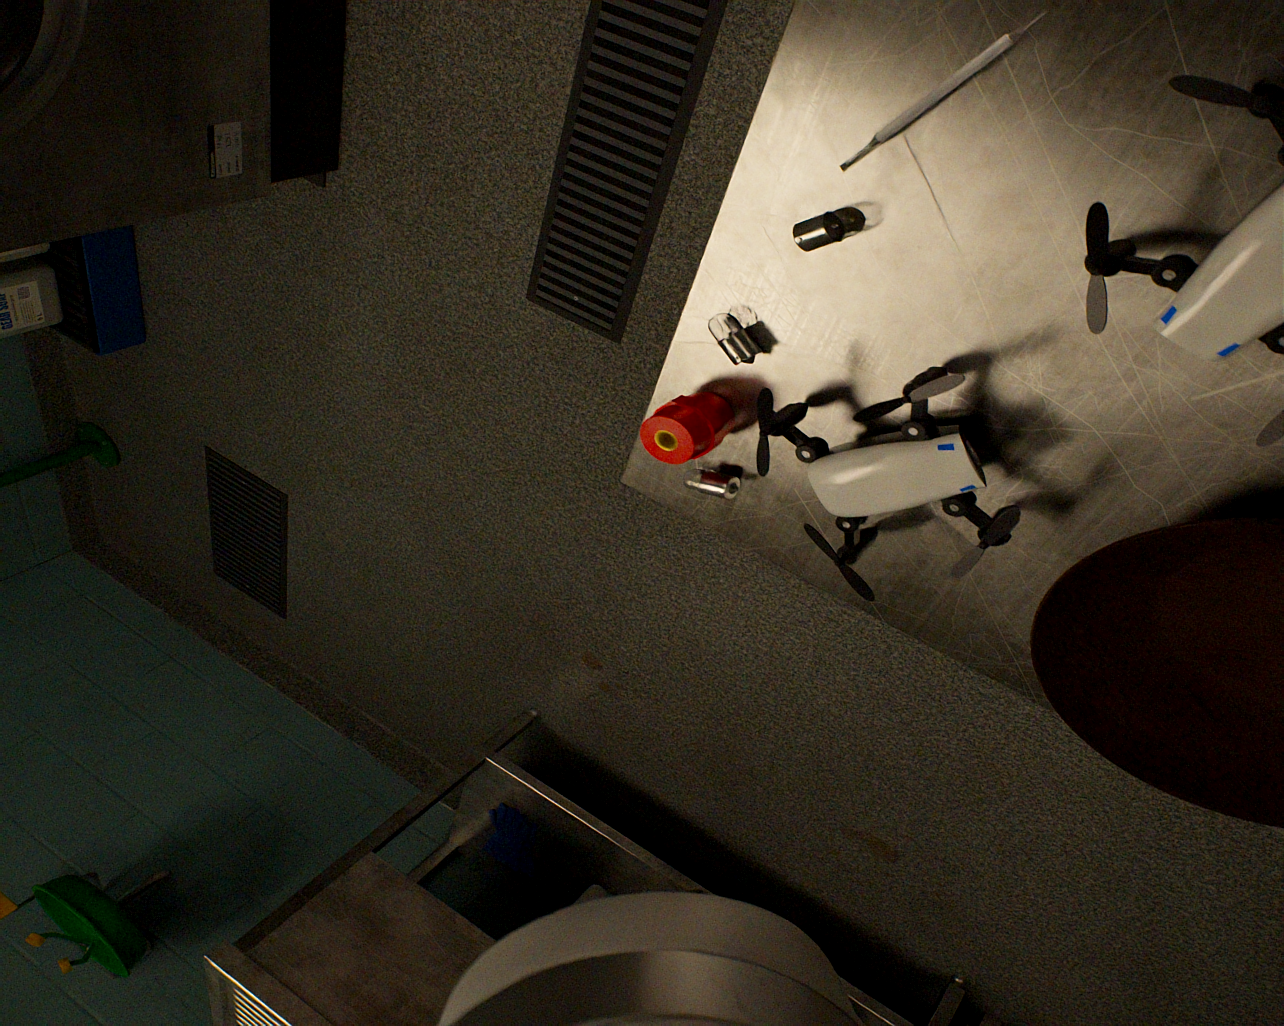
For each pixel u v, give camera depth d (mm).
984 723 1741
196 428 2628
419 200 1773
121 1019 2259
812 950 191
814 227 436
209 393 2499
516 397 1918
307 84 1662
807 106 424
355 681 2944
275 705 2992
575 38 1442
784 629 1876
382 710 2954
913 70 395
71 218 1462
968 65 377
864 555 540
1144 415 420
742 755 2155
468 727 2732
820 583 568
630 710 2284
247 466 2596
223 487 2713
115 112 1412
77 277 2281
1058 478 456
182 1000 2315
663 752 2306
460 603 2416
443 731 2822
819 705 1939
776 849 2278
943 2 376
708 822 2365
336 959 1907
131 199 1518
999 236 412
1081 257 399
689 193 1482
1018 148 390
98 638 3047
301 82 1650
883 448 454
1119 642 469
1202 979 1799
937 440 441
